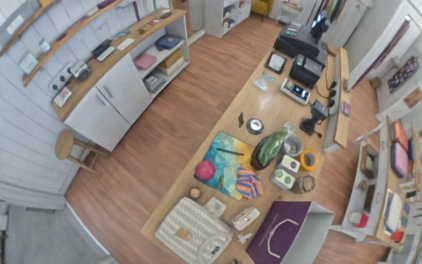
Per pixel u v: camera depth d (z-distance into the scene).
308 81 0.848
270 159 0.630
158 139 1.722
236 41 2.427
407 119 1.668
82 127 1.053
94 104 1.072
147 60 1.501
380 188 0.820
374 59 1.273
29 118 0.722
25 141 0.730
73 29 0.653
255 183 0.655
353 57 1.791
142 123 1.799
